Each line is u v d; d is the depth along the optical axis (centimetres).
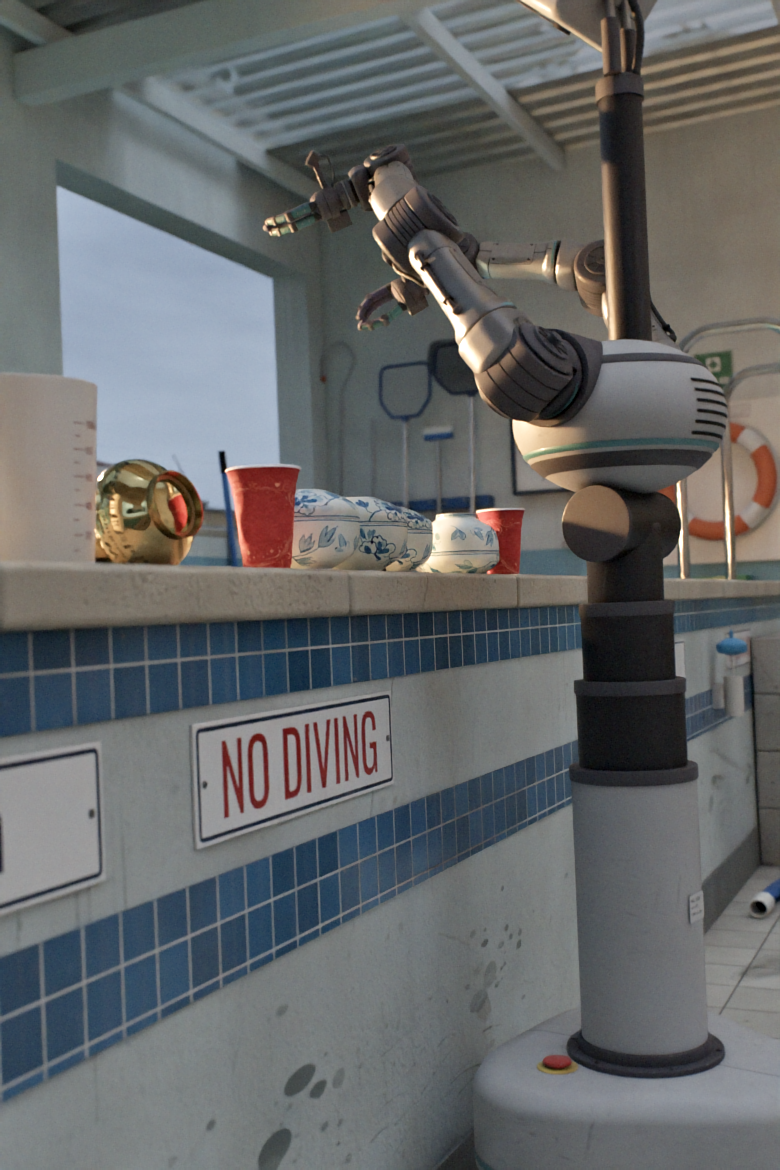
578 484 153.3
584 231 690.3
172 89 586.4
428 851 160.0
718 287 660.7
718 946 296.9
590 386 144.6
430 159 694.6
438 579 160.9
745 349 655.1
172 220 630.2
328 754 136.7
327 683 137.3
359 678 144.4
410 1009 153.8
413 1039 154.3
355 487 748.4
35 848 94.3
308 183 709.0
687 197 667.2
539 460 153.2
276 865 126.0
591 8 154.6
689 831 150.8
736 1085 143.3
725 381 658.7
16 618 90.4
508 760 188.8
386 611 147.0
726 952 291.7
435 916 161.9
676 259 669.7
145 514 129.5
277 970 125.9
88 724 101.1
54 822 96.3
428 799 160.7
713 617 335.2
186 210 628.6
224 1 475.3
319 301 753.3
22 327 516.2
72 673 99.1
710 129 662.2
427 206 149.0
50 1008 95.2
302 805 131.0
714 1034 160.3
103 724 102.8
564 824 212.2
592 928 151.9
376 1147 144.0
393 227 150.8
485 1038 175.8
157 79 574.0
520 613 195.6
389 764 150.4
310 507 146.7
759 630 404.9
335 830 138.2
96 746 101.2
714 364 661.1
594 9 155.1
